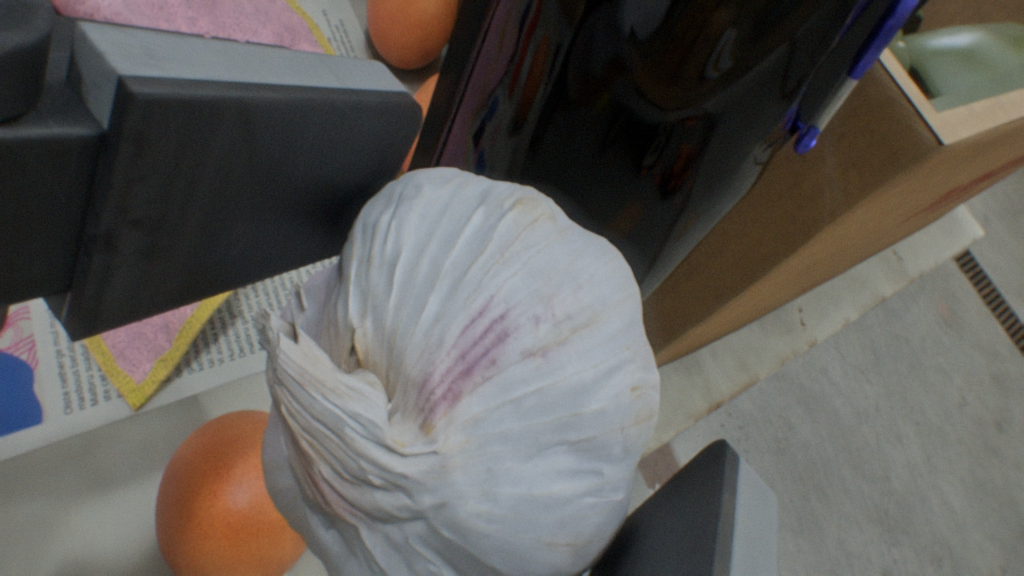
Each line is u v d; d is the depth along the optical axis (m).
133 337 0.178
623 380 0.057
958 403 1.657
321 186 0.060
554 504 0.053
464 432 0.051
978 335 1.863
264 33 0.251
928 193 0.196
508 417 0.052
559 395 0.053
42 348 0.175
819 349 1.521
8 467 0.160
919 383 1.626
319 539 0.056
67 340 0.179
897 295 1.781
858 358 1.568
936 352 1.727
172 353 0.177
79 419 0.171
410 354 0.051
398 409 0.051
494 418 0.051
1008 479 1.592
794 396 1.406
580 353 0.055
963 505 1.472
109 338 0.179
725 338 0.294
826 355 1.521
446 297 0.053
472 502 0.050
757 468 1.261
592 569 0.065
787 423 1.356
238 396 0.191
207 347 0.194
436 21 0.257
